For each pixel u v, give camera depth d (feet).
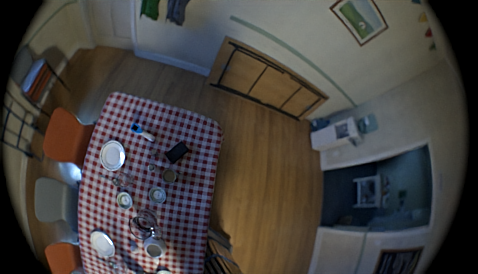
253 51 4.574
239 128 6.045
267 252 4.799
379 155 4.408
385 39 2.209
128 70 4.579
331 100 6.333
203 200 2.401
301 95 6.199
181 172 2.265
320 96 6.109
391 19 1.394
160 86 5.062
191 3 2.953
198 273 1.824
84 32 2.720
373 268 2.121
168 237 1.932
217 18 3.501
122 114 2.189
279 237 5.256
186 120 2.721
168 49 4.748
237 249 4.398
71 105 3.025
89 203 1.420
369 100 5.358
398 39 1.800
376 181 7.421
